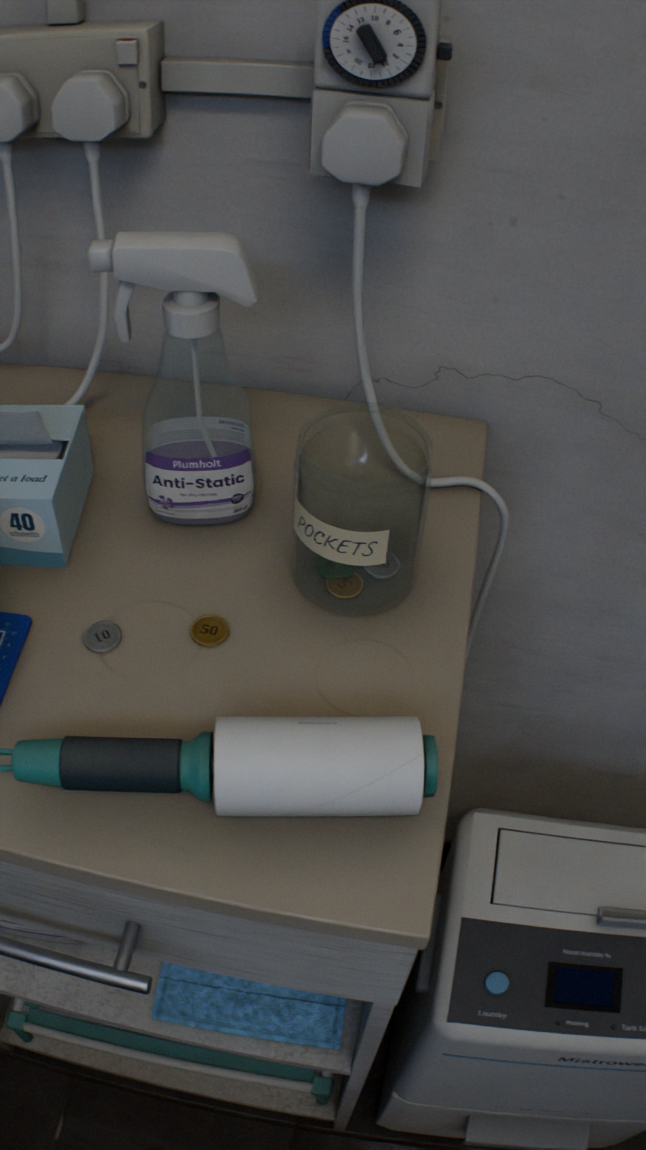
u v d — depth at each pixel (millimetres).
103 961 868
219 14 557
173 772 482
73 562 632
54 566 628
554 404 748
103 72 557
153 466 620
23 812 500
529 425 768
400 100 509
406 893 478
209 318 546
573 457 783
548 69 548
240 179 653
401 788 476
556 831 808
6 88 552
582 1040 673
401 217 654
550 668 983
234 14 556
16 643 578
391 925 465
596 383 725
